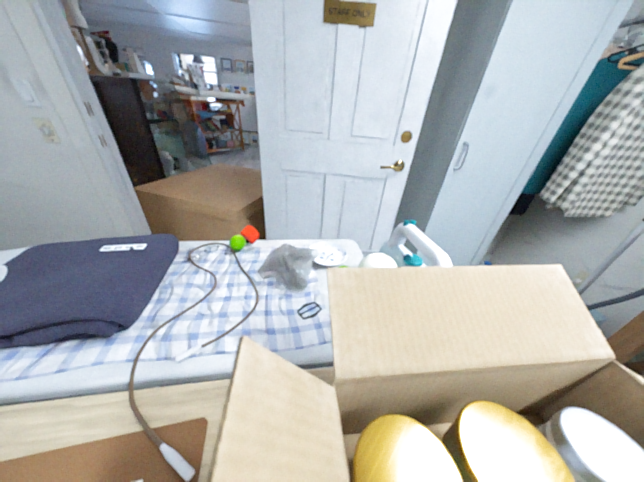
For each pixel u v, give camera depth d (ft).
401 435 0.617
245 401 0.375
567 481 0.566
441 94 4.050
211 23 13.059
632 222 4.278
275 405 0.421
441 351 0.695
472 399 0.819
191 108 14.706
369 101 3.683
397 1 3.056
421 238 1.452
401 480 0.543
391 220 4.792
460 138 3.648
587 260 4.908
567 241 5.241
